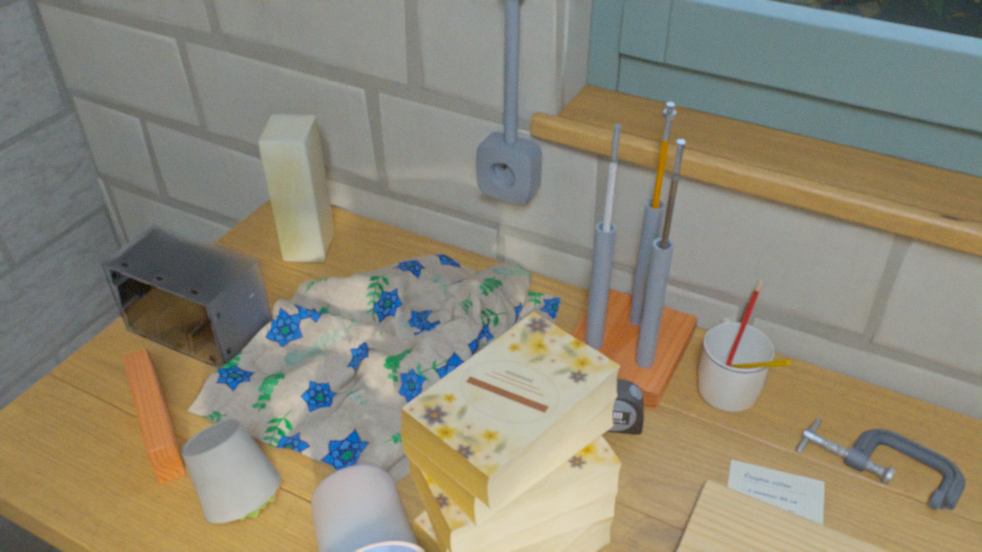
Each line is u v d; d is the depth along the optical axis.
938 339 1.022
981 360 1.011
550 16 1.021
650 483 0.983
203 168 1.529
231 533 0.935
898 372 1.079
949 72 0.910
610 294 1.189
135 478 0.991
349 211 1.395
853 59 0.949
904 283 1.001
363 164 1.325
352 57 1.208
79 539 0.930
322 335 1.141
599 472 0.798
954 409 1.072
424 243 1.328
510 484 0.730
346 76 1.236
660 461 1.007
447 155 1.228
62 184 1.649
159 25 1.364
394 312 1.155
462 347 1.086
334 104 1.279
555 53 1.048
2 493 0.976
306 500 0.971
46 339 1.728
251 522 0.945
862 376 1.109
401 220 1.359
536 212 1.212
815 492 0.972
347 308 1.184
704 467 1.000
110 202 1.752
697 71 1.065
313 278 1.265
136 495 0.973
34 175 1.588
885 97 0.957
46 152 1.596
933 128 0.969
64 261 1.709
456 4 1.072
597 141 1.061
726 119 1.081
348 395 1.062
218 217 1.599
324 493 0.875
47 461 1.010
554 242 1.231
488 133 1.169
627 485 0.981
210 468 0.893
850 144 1.026
